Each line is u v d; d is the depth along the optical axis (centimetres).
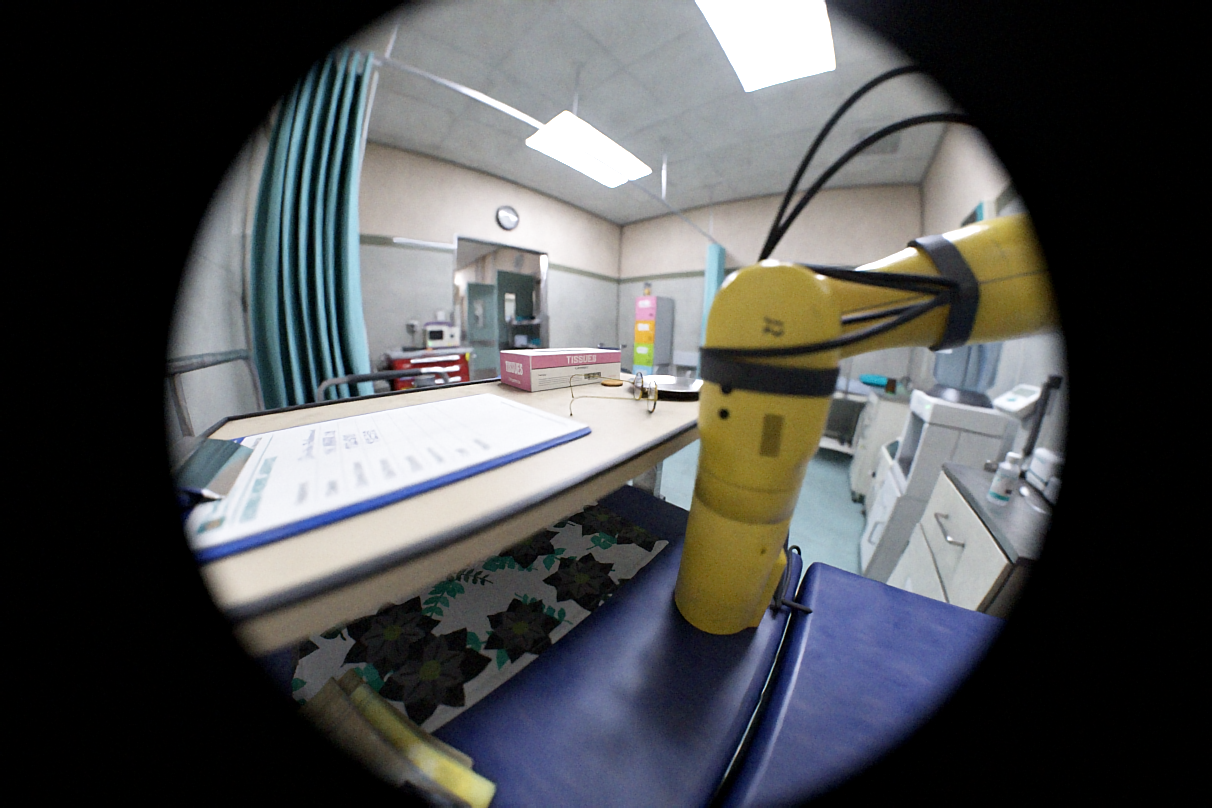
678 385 51.5
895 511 90.4
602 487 18.7
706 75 123.2
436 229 226.3
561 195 311.9
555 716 14.7
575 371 48.9
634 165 241.9
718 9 76.4
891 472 109.6
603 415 32.4
